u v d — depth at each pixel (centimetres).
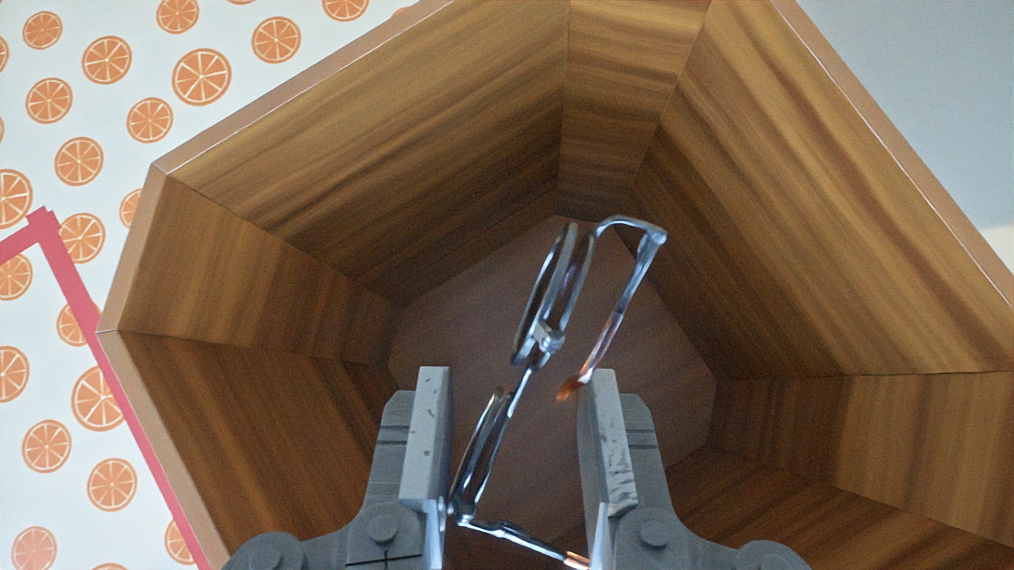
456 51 29.3
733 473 45.0
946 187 47.7
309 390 38.7
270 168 29.3
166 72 65.4
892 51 45.0
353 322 48.2
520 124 39.4
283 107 26.2
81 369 61.0
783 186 31.4
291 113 26.8
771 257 36.2
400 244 45.5
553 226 59.5
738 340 47.0
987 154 42.8
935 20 40.5
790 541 31.9
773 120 29.3
